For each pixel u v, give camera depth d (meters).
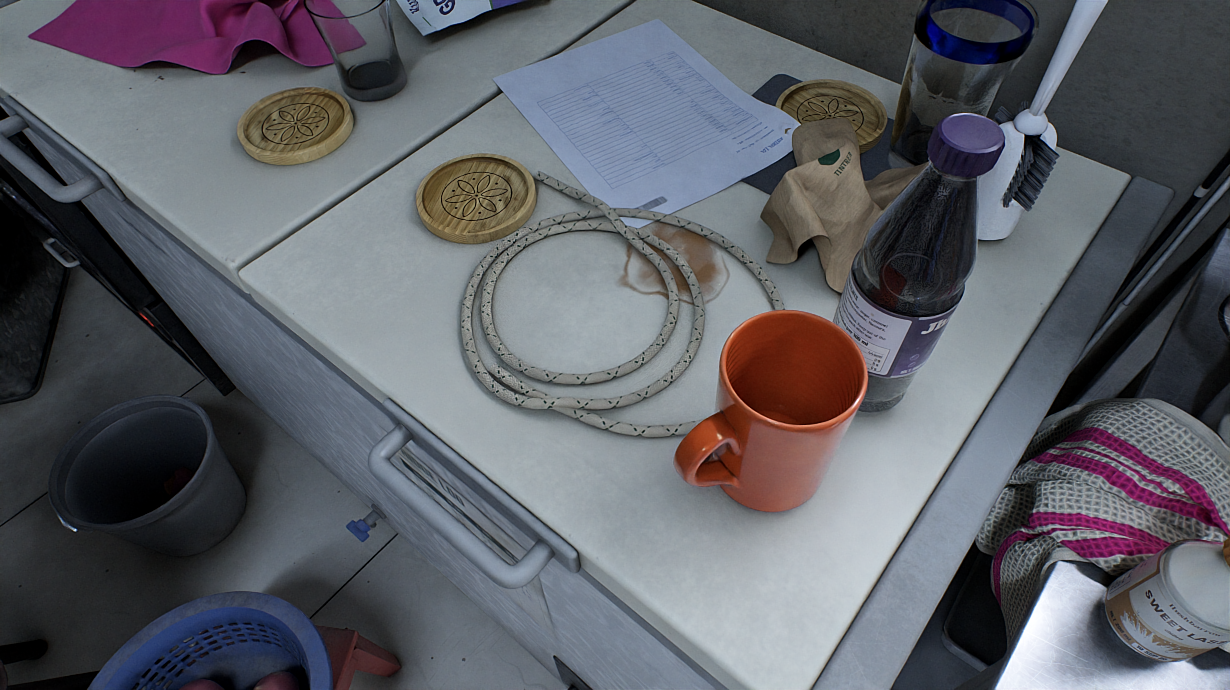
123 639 1.314
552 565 0.634
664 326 0.602
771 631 0.468
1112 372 0.901
